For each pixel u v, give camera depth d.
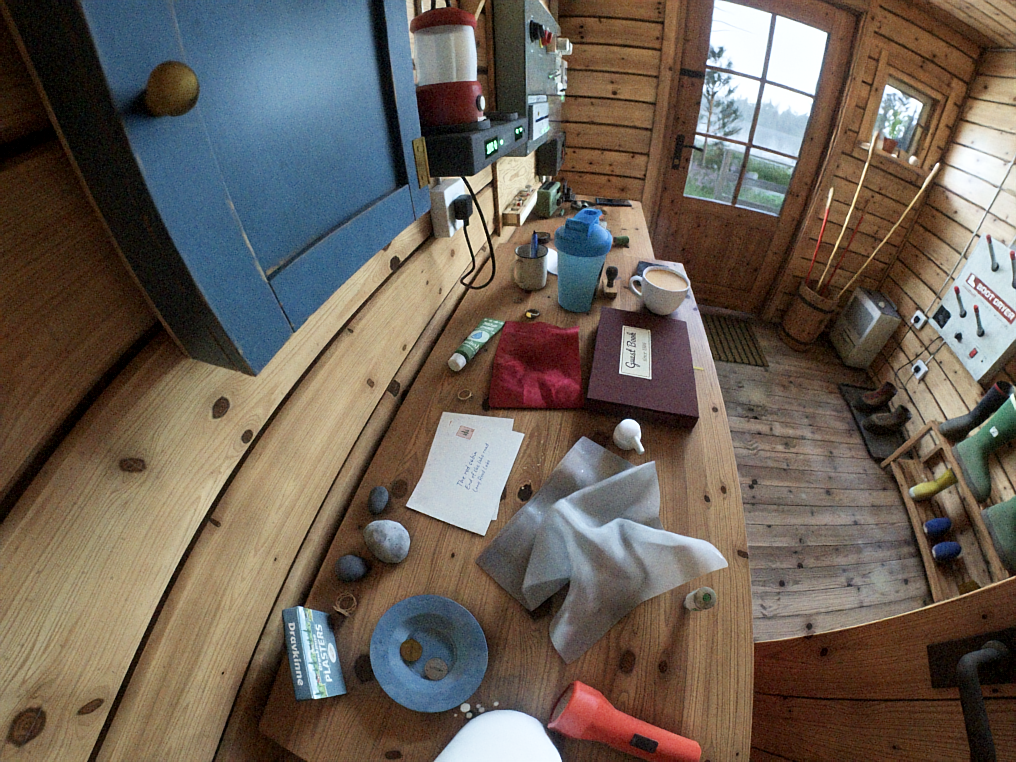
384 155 0.245
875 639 0.189
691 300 0.681
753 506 1.153
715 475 0.394
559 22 1.138
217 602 0.184
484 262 0.836
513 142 0.480
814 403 1.515
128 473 0.126
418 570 0.320
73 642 0.061
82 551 0.084
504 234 0.978
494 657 0.258
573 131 1.536
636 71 1.243
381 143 0.236
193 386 0.180
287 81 0.130
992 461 0.665
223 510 0.208
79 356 0.094
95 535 0.095
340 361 0.360
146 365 0.141
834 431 1.373
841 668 0.211
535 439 0.444
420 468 0.412
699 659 0.242
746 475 1.257
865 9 0.617
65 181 0.066
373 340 0.422
